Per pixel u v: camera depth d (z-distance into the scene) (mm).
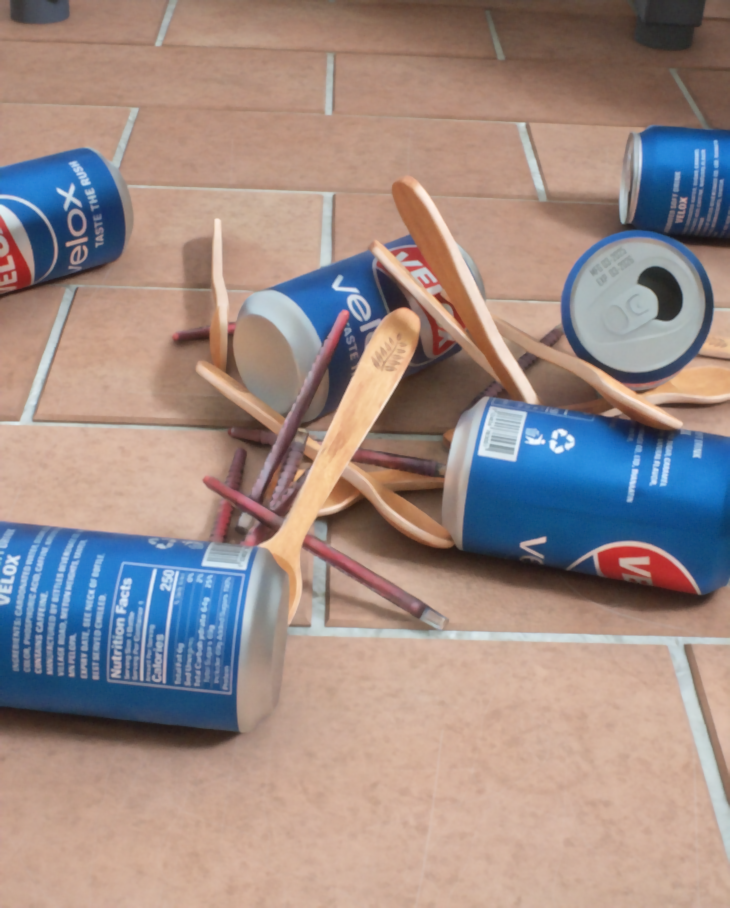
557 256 817
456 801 466
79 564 459
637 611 554
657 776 479
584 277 572
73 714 491
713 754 494
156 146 928
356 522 593
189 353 702
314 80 1051
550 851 450
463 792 469
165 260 789
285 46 1114
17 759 472
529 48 1141
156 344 708
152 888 431
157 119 968
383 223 843
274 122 975
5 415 649
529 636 542
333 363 619
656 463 531
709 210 813
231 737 486
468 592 558
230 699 453
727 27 1220
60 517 585
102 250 748
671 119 1018
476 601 554
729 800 474
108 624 450
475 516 543
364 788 469
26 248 714
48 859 438
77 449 627
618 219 865
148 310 737
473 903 432
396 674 516
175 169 898
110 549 465
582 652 531
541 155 948
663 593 564
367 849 447
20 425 641
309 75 1060
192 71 1055
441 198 878
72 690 457
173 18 1161
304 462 627
